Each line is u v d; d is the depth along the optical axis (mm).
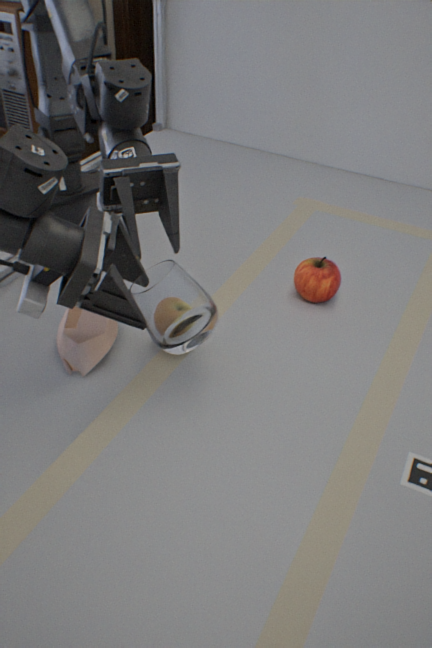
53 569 574
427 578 584
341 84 1253
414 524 630
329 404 764
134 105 734
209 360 821
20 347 826
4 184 562
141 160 740
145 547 596
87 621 537
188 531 612
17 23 1997
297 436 719
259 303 932
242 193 1237
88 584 564
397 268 1030
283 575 579
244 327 882
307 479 669
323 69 1254
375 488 664
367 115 1262
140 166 727
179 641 527
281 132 1374
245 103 1377
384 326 899
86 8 820
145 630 533
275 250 1061
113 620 539
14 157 545
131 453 688
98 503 633
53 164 566
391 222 1162
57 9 808
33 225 609
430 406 769
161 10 1333
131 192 721
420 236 1123
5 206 574
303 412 751
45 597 553
